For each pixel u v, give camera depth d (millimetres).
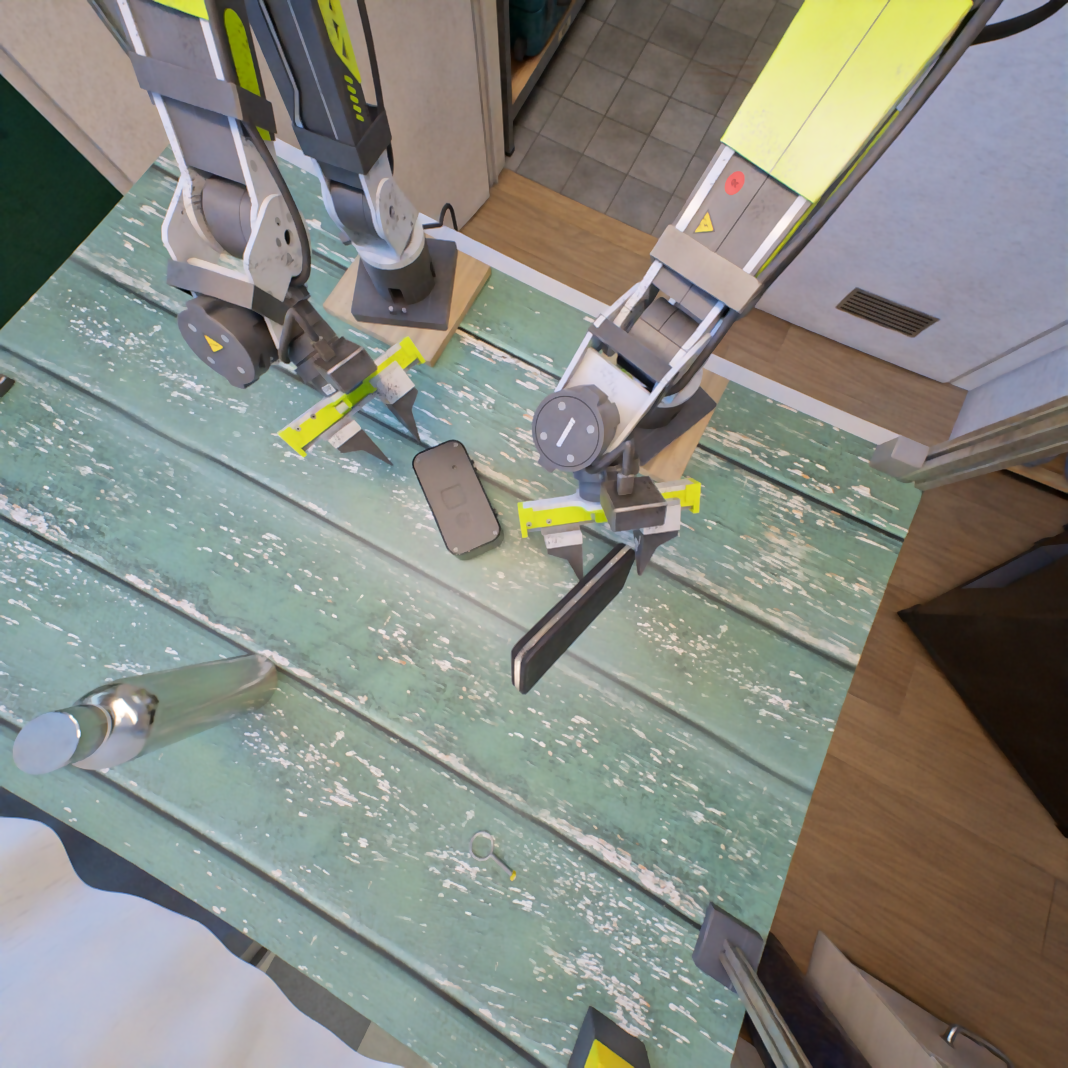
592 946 460
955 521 1316
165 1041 378
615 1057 412
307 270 357
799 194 241
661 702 508
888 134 212
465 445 573
